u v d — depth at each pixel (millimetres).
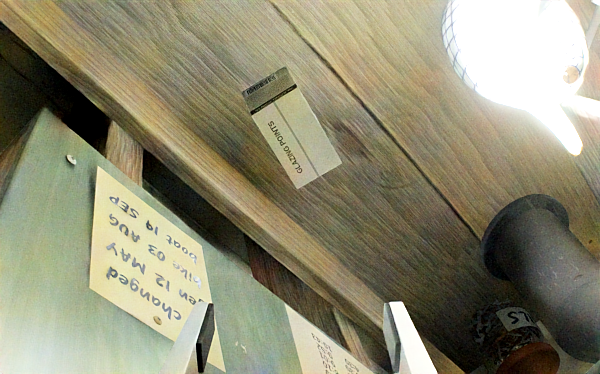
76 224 318
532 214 719
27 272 255
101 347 263
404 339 206
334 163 585
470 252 754
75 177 352
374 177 673
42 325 240
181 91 584
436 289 772
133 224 371
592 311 575
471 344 838
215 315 379
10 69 613
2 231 259
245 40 572
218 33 564
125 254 338
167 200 733
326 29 583
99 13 532
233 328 387
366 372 532
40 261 269
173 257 386
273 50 583
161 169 789
